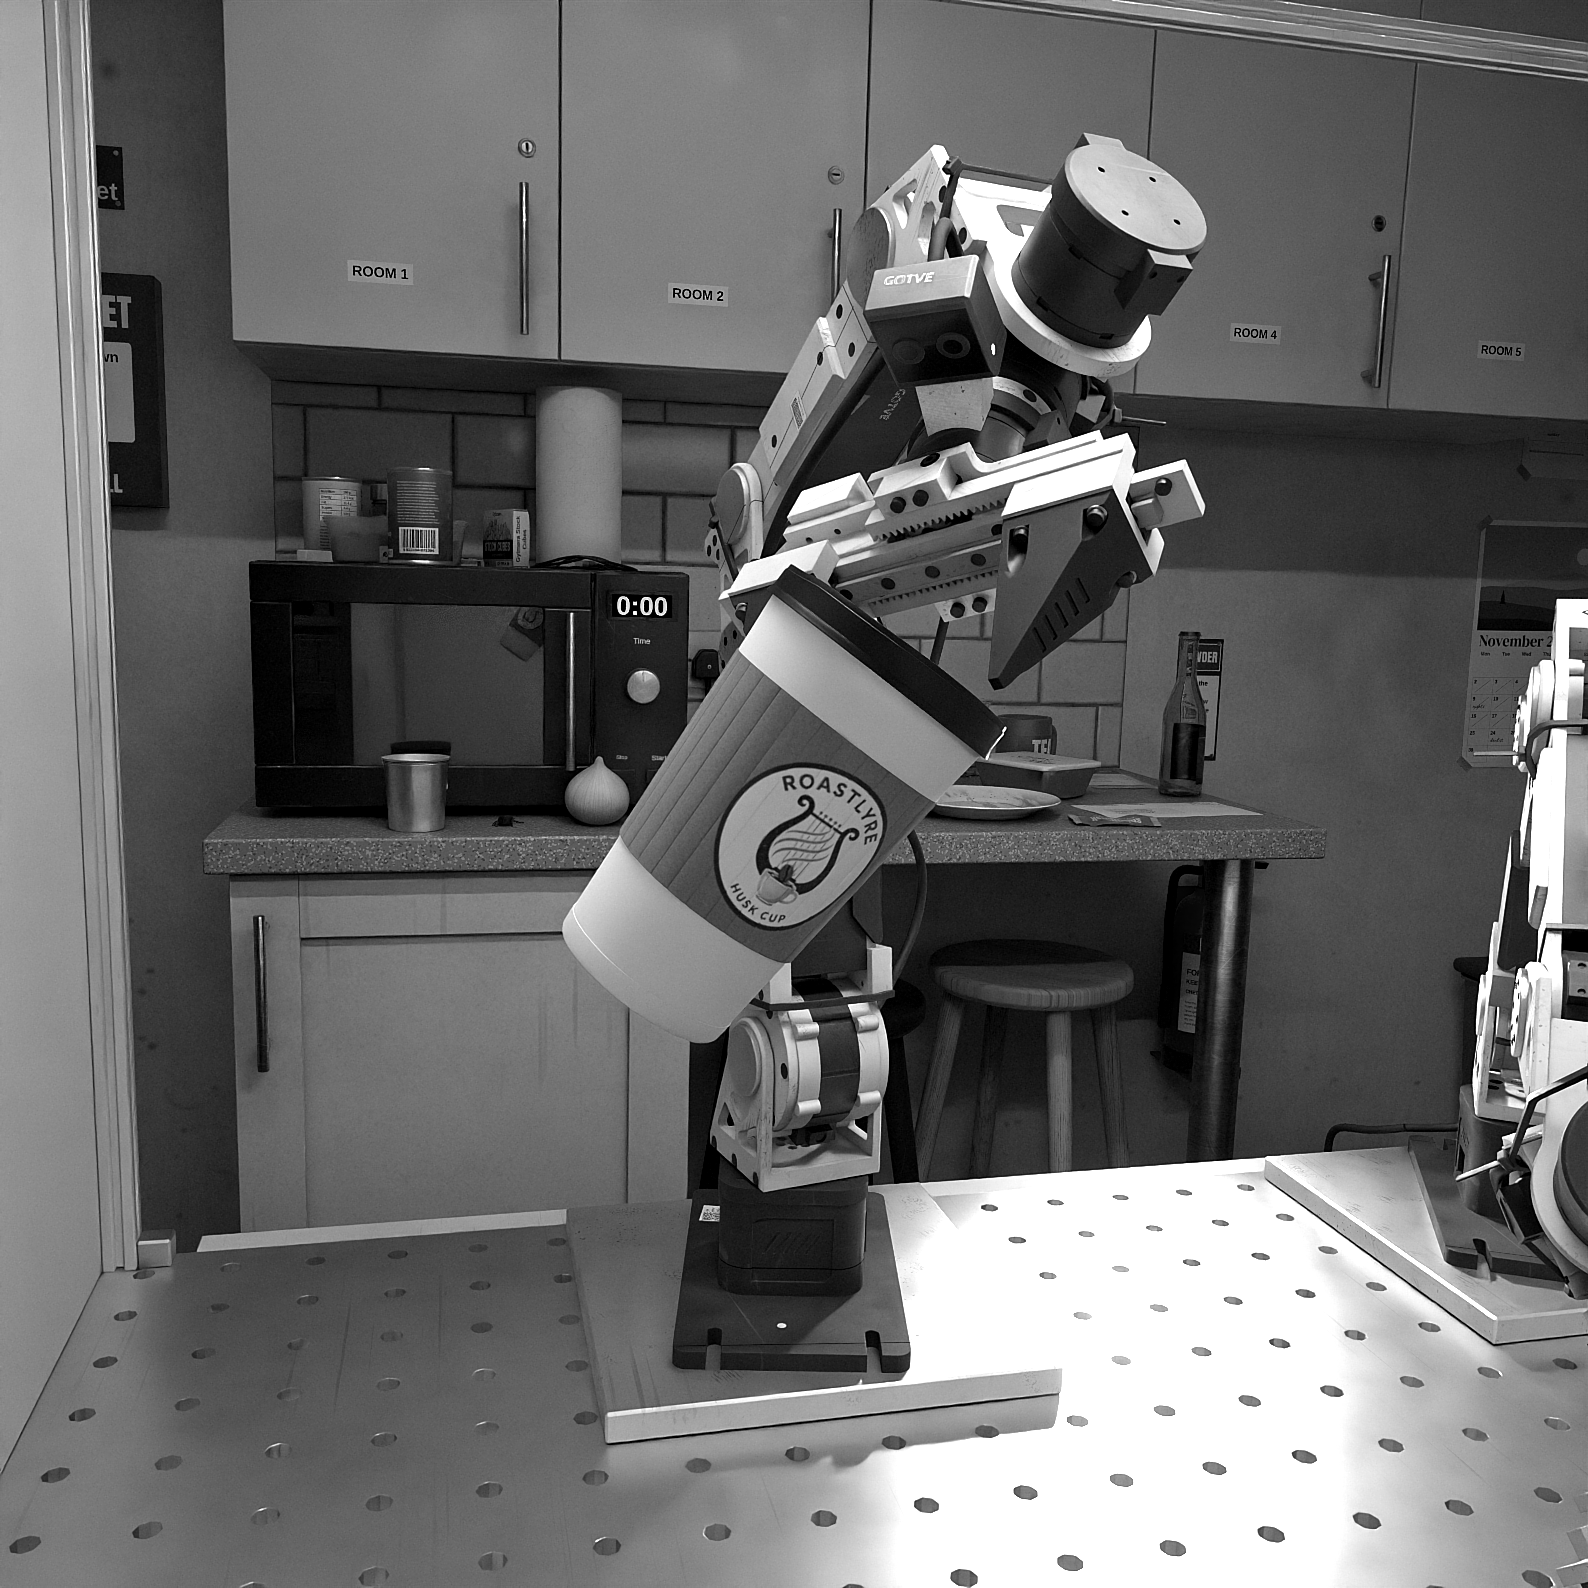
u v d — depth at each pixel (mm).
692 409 2116
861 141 1798
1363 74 1921
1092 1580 634
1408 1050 2542
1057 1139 1951
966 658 2261
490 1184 1639
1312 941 2469
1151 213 543
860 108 1792
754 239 1789
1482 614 2442
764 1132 803
